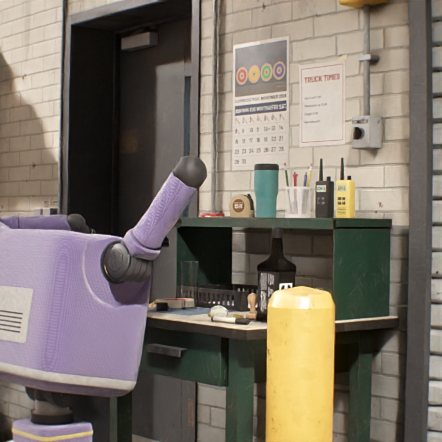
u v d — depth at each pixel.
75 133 4.795
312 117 3.580
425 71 3.040
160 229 2.921
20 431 3.079
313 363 2.572
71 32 4.777
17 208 5.155
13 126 5.196
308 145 3.595
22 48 5.140
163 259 4.655
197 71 4.054
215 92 3.953
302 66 3.613
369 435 3.316
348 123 3.452
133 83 4.843
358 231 3.183
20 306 2.994
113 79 4.917
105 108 4.895
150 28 4.701
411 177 3.082
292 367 2.572
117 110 4.919
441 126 3.051
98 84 4.869
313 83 3.575
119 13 4.489
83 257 2.950
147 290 3.111
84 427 3.094
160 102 4.681
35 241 3.011
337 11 3.489
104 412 4.904
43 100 4.970
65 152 4.795
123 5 4.449
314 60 3.574
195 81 4.063
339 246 3.133
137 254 2.935
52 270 2.925
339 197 3.241
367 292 3.211
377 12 3.351
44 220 3.644
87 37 4.827
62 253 2.924
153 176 4.717
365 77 3.340
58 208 4.814
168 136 4.633
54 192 4.881
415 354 3.064
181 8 4.377
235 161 3.886
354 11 3.429
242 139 3.857
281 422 2.584
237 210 3.604
